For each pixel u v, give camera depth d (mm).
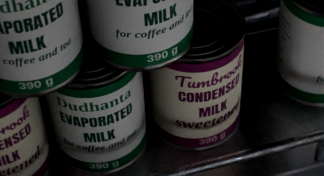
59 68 480
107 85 501
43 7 439
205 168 534
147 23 470
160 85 543
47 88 486
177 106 548
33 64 467
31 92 485
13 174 540
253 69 644
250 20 1175
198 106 545
